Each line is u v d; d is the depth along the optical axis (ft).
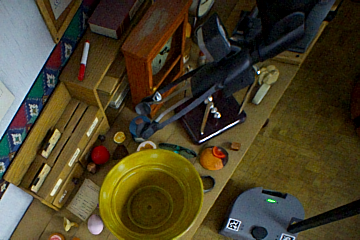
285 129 4.458
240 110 2.295
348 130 4.133
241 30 2.502
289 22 1.027
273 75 2.281
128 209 2.639
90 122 2.530
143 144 2.616
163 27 1.941
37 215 3.074
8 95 2.057
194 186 2.150
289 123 4.452
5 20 1.766
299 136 4.364
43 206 3.066
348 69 4.277
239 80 1.302
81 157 2.694
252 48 1.231
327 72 4.379
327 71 4.381
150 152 2.272
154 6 2.000
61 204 2.874
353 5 4.412
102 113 2.613
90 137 2.665
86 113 2.565
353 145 4.076
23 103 2.270
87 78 2.291
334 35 4.437
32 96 2.313
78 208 2.886
